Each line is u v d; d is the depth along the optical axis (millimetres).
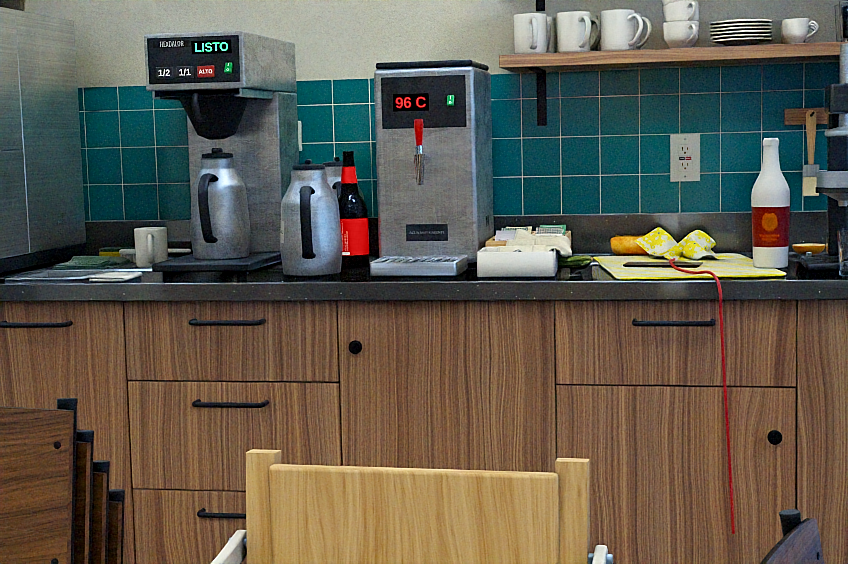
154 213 3647
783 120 3317
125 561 3101
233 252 3183
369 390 2947
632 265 3009
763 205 2897
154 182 3637
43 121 3388
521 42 3217
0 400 3114
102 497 1475
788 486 2803
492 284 2830
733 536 2835
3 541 1420
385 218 3153
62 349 3071
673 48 3126
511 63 3197
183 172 3619
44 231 3389
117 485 3083
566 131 3418
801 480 2796
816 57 3136
